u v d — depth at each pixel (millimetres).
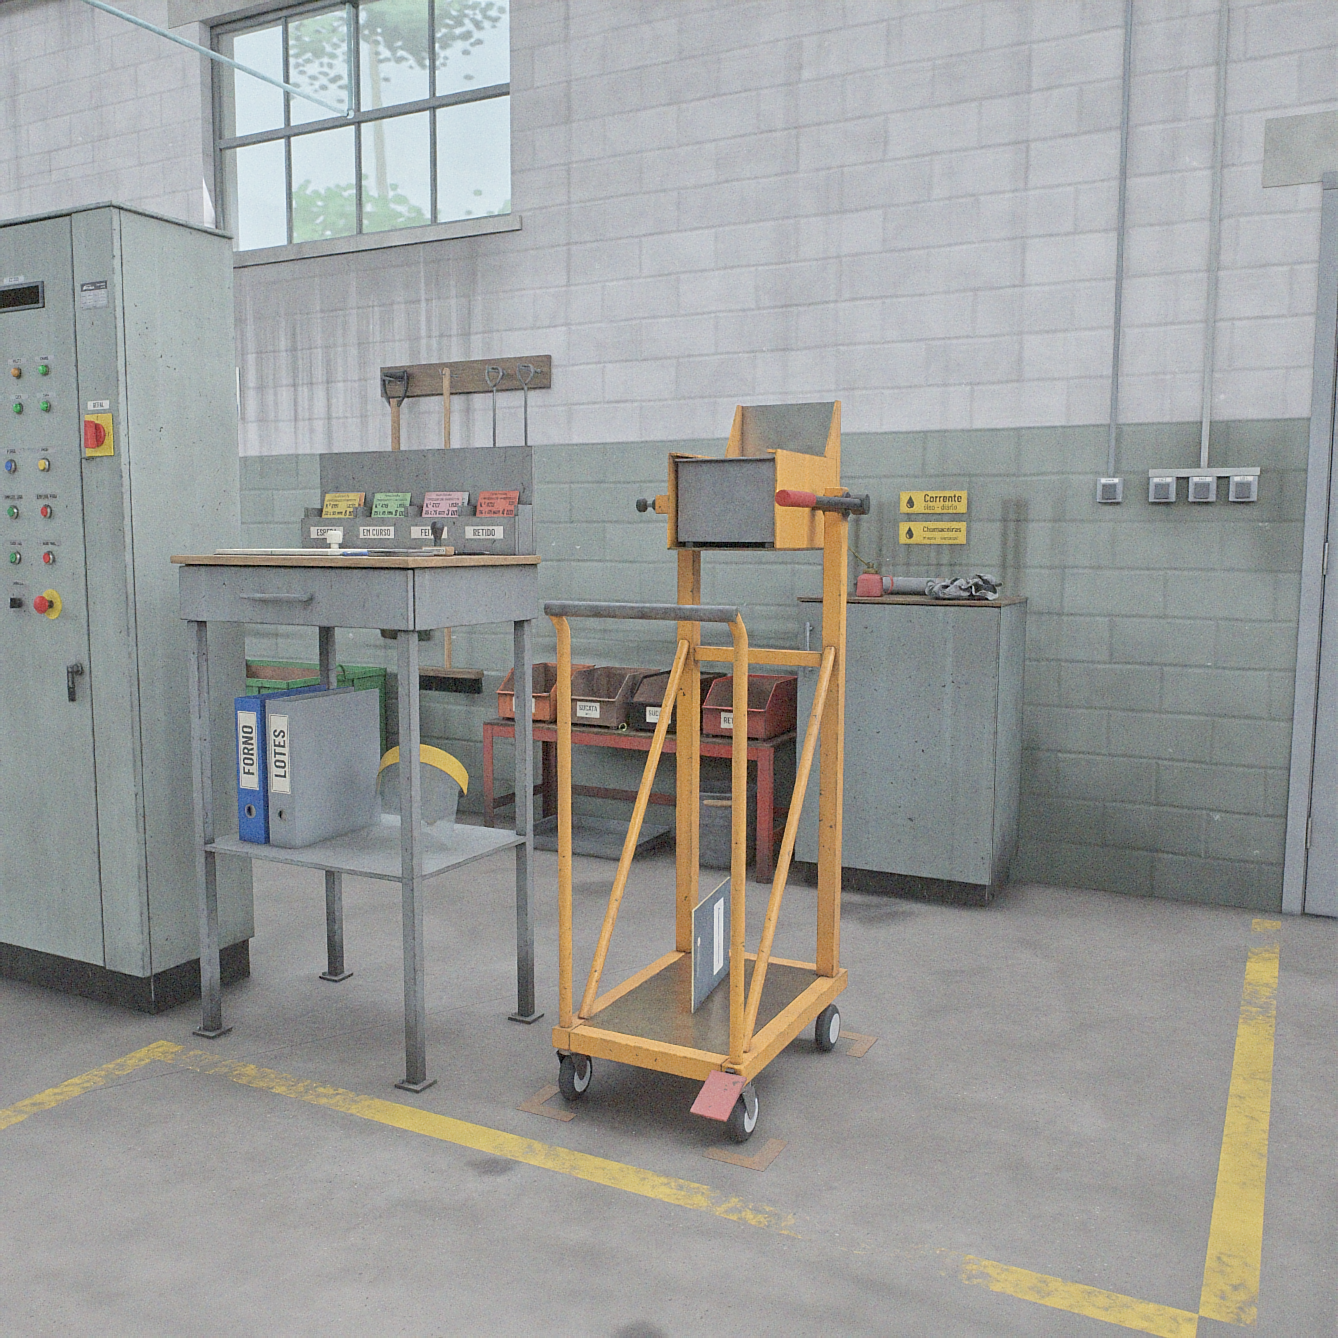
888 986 3058
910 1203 2055
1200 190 3583
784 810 4359
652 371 4445
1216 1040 2728
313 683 4688
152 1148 2227
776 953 3300
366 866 2521
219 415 2915
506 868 4139
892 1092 2470
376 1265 1872
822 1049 2652
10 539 2874
